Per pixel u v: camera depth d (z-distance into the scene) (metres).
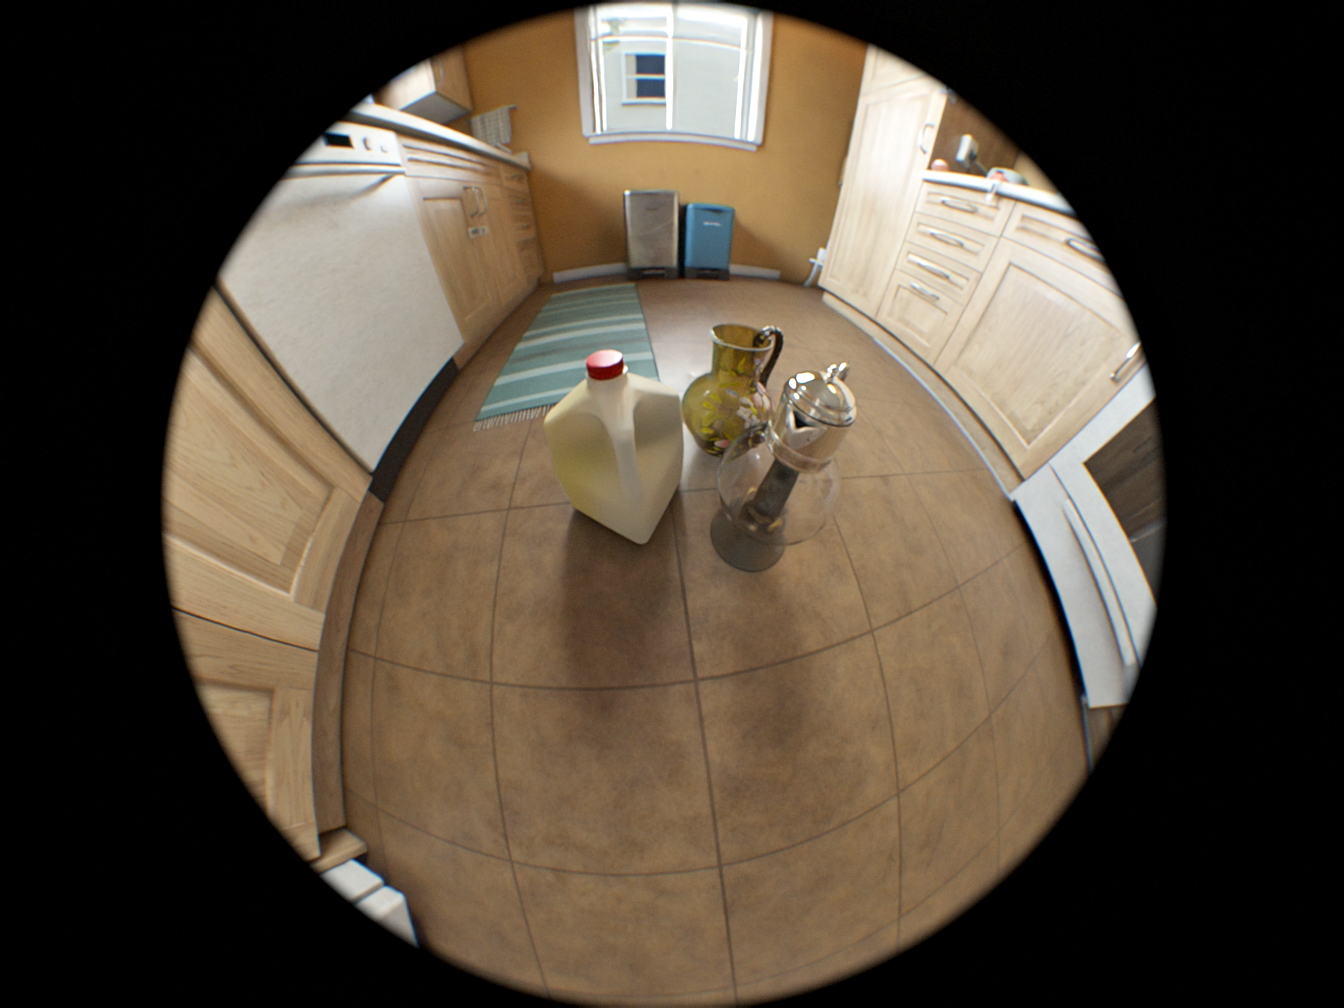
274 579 0.134
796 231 1.220
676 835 0.192
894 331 0.837
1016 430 0.398
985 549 0.393
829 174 0.777
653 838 0.190
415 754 0.208
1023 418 0.360
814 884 0.114
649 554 0.417
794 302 1.213
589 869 0.152
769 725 0.278
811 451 0.215
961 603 0.335
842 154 0.616
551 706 0.292
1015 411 0.385
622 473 0.302
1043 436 0.298
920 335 0.707
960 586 0.354
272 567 0.133
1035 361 0.262
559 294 1.240
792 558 0.410
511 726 0.269
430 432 0.598
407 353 0.438
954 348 0.563
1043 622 0.250
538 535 0.432
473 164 0.371
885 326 0.880
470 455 0.538
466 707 0.273
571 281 1.461
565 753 0.256
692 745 0.269
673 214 0.997
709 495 0.475
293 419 0.172
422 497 0.475
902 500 0.472
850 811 0.181
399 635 0.314
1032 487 0.346
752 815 0.204
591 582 0.392
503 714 0.277
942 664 0.281
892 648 0.315
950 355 0.592
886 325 0.871
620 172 0.873
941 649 0.296
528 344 0.836
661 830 0.197
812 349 0.835
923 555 0.400
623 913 0.106
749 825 0.195
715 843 0.182
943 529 0.430
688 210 0.989
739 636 0.349
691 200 1.077
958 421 0.672
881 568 0.393
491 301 0.824
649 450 0.365
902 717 0.250
